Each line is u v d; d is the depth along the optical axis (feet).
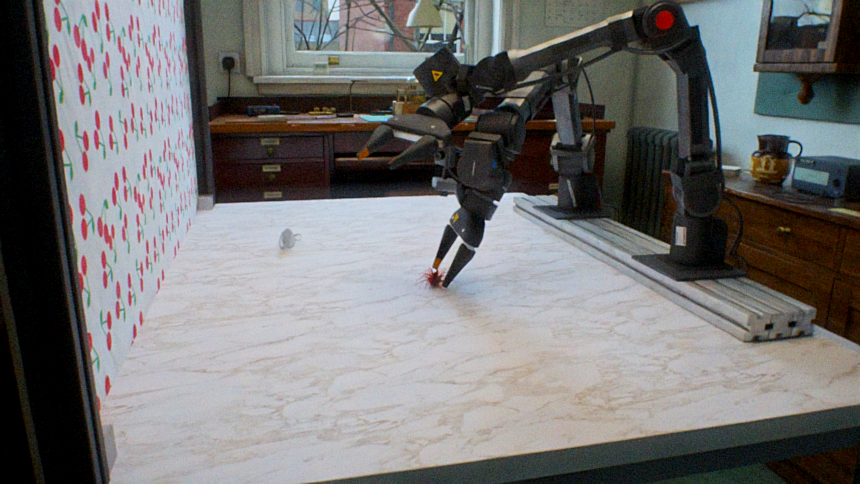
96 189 2.366
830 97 6.701
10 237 1.503
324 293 3.487
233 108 9.106
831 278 5.257
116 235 2.633
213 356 2.697
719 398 2.381
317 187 7.940
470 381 2.504
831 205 5.548
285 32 9.497
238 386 2.441
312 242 4.532
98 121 2.440
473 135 3.365
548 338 2.920
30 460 2.262
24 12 1.388
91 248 2.261
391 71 9.934
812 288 5.459
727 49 8.315
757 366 2.647
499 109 3.528
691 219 3.415
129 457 1.976
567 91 4.107
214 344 2.816
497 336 2.938
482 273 3.866
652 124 10.115
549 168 8.578
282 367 2.605
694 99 3.265
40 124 1.457
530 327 3.046
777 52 6.776
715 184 3.282
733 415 2.260
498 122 3.414
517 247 4.455
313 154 7.822
